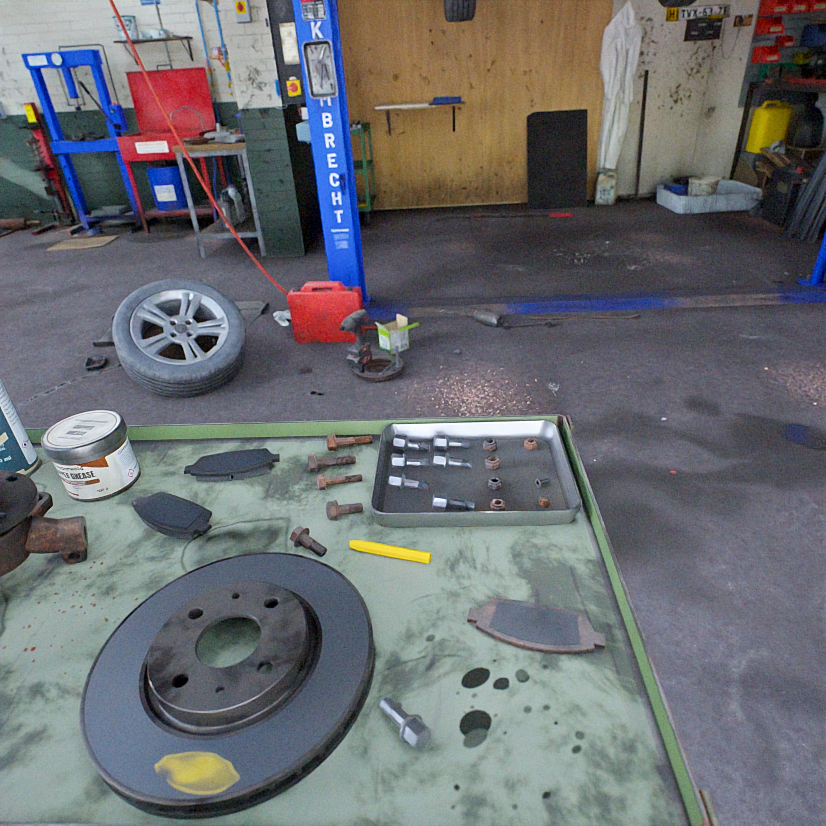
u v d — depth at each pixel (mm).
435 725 482
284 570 612
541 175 5851
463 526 688
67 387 2974
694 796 399
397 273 4329
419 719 472
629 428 2366
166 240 5643
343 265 3422
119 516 739
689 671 1425
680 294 3545
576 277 4028
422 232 5364
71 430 757
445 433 843
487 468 775
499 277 4119
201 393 2801
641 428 2361
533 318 3412
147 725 472
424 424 839
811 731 1285
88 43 5644
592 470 2139
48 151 6071
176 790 428
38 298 4281
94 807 441
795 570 1681
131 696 496
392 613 584
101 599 620
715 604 1593
